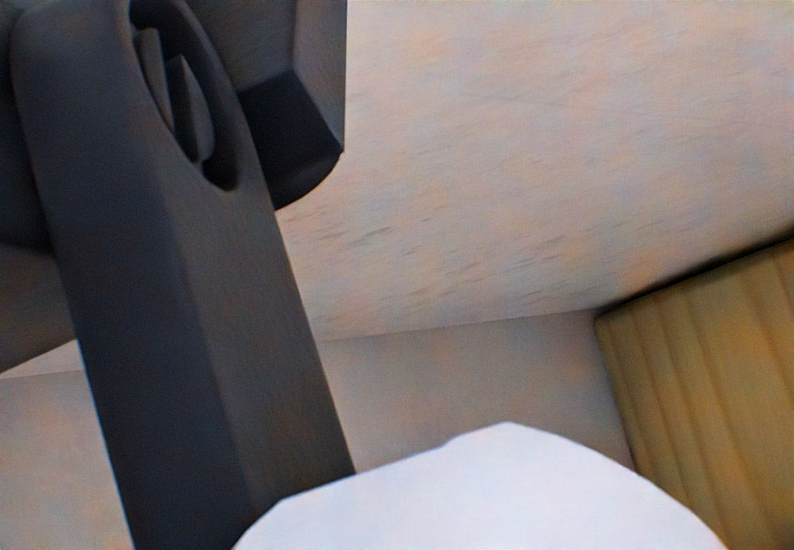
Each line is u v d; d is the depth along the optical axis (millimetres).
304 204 370
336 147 86
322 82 87
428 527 56
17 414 467
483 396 612
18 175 71
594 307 675
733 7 312
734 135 426
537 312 642
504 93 327
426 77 302
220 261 72
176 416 67
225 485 66
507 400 621
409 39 279
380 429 569
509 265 521
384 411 573
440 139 348
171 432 67
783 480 618
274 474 69
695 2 303
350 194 373
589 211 472
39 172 72
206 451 67
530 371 635
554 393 642
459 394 603
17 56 74
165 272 69
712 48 337
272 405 71
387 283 492
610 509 58
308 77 85
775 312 617
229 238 74
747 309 624
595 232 507
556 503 57
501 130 355
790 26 337
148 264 69
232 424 67
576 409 649
